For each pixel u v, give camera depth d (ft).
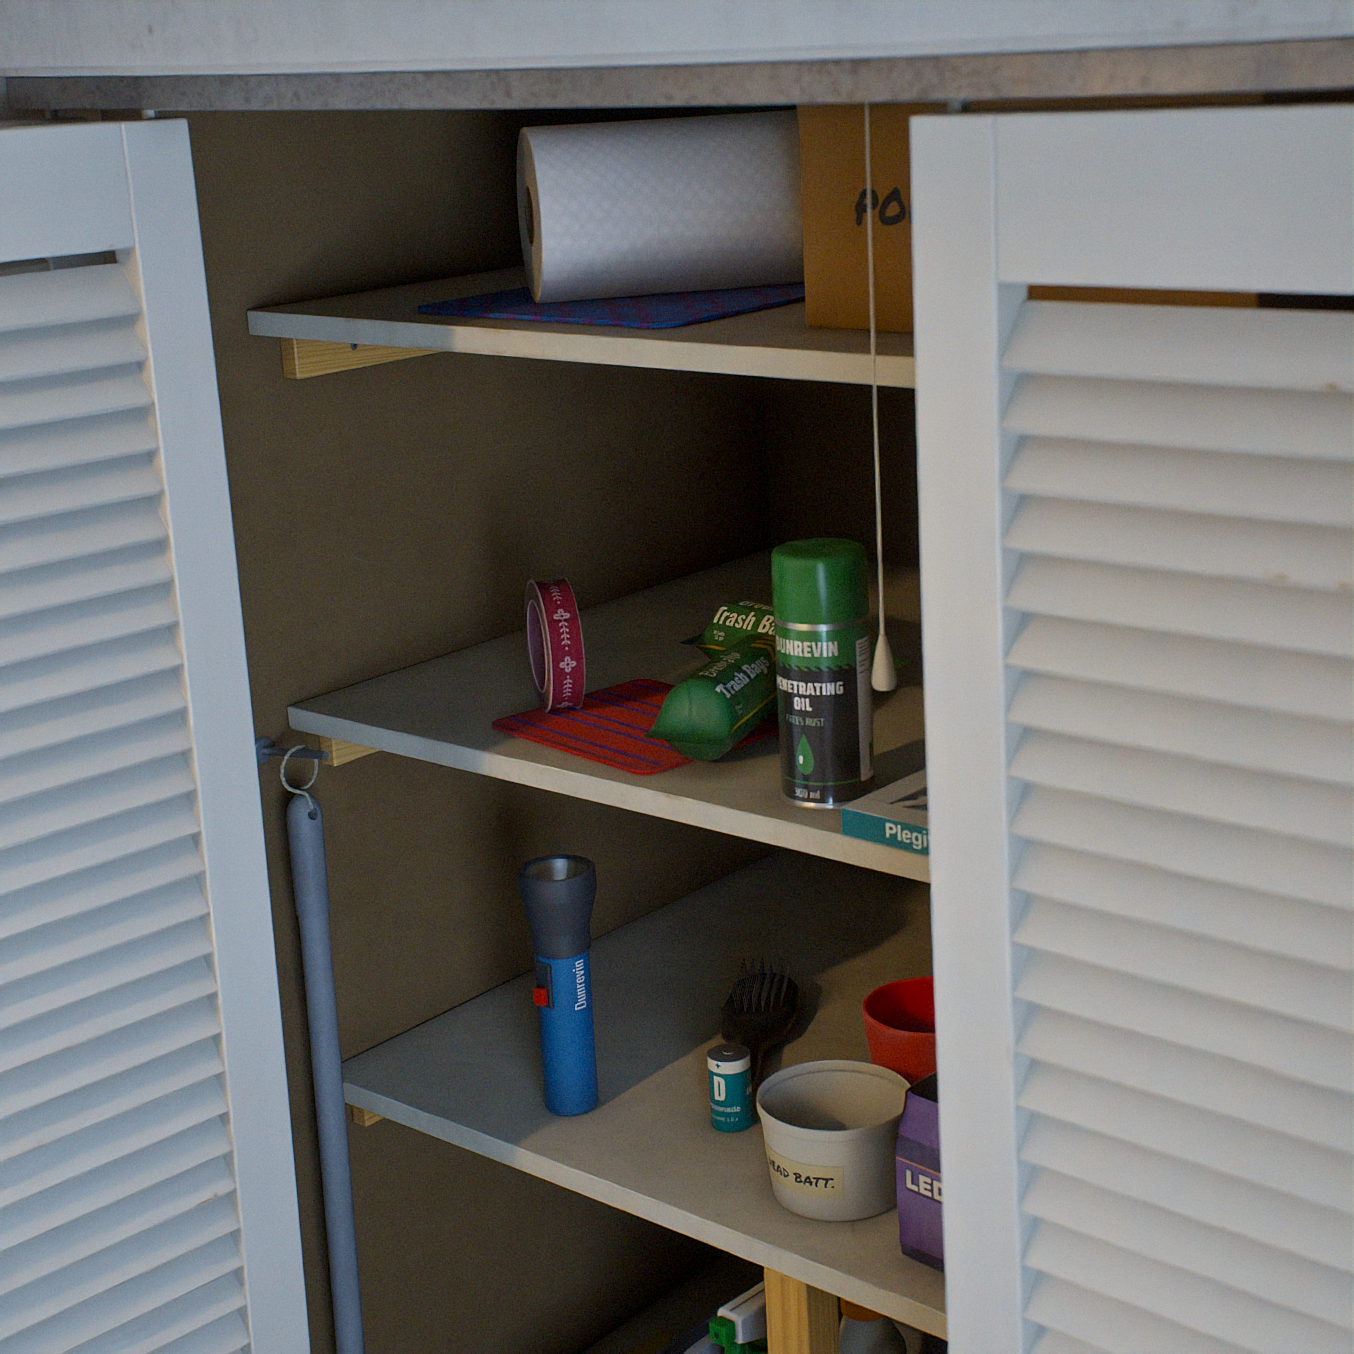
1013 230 3.488
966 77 3.481
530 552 6.875
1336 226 3.166
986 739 3.723
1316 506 3.286
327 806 6.395
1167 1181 3.725
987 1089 3.883
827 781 5.201
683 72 3.826
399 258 6.352
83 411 4.759
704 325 5.275
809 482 7.575
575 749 5.698
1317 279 3.198
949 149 3.526
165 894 5.105
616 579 7.177
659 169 5.516
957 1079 3.920
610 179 5.491
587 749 5.693
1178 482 3.428
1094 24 3.204
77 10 4.623
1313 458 3.322
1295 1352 3.629
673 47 3.685
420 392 6.468
